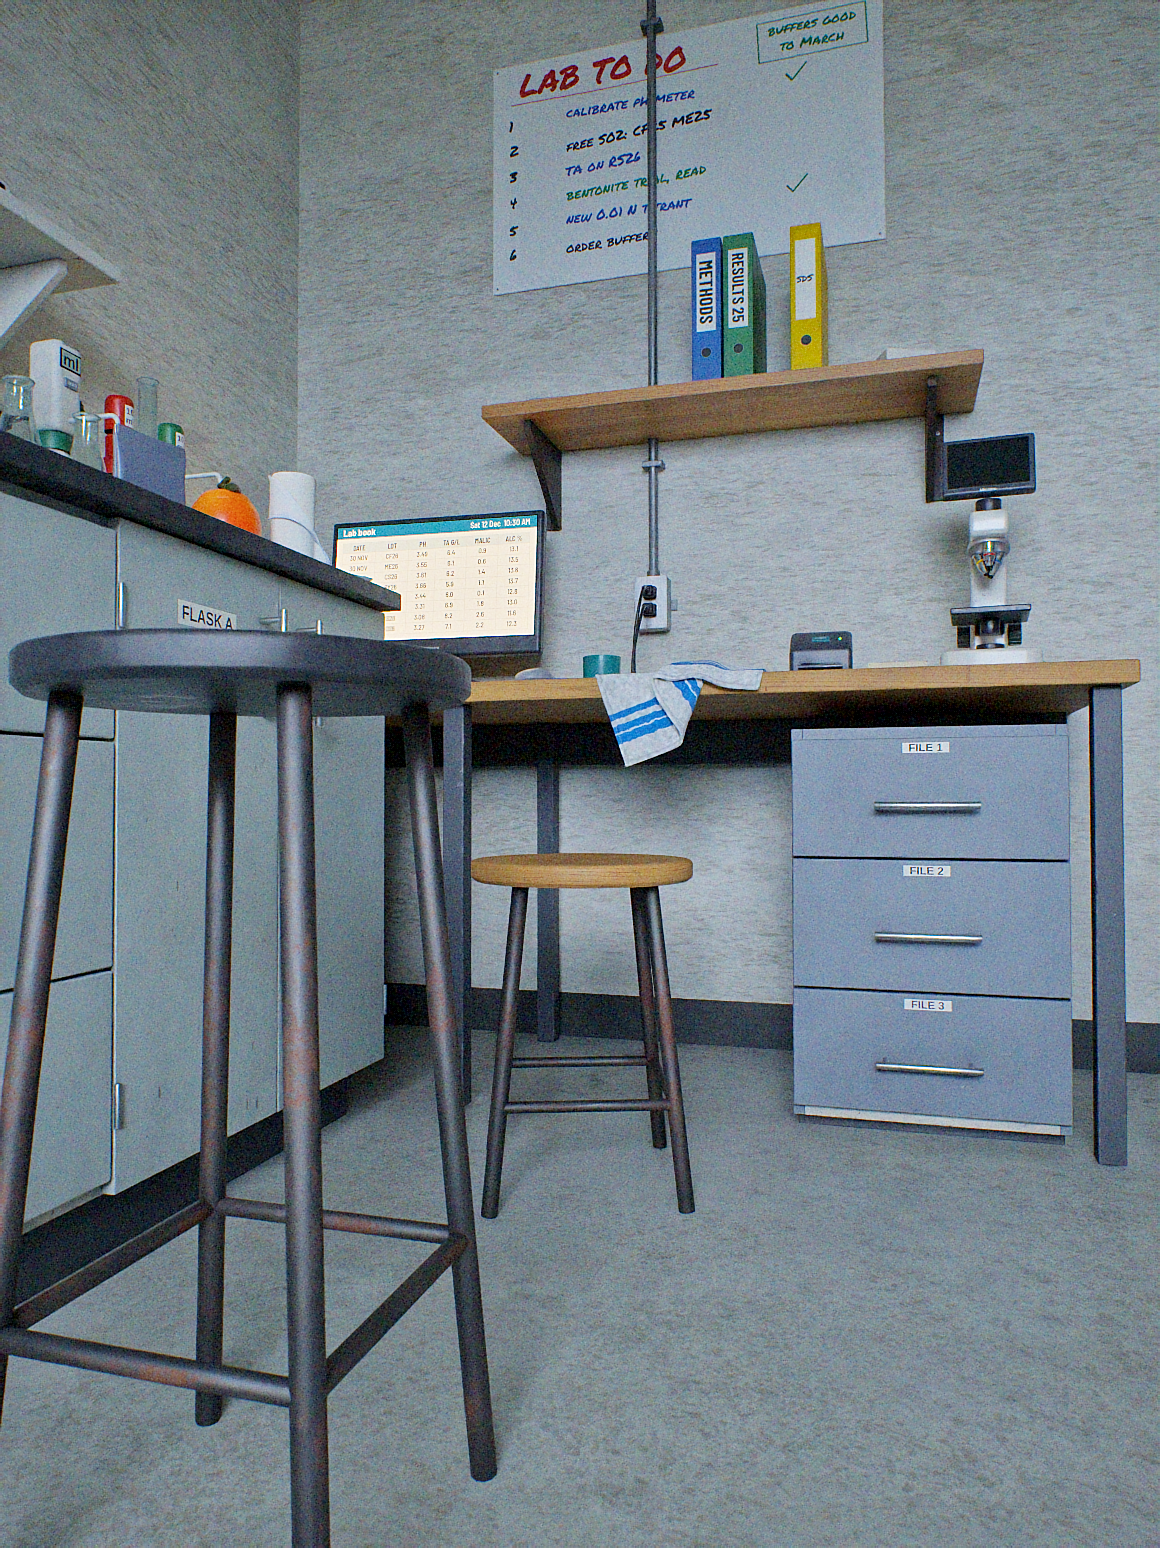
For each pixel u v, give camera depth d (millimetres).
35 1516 799
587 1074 2083
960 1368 1007
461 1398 959
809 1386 977
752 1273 1210
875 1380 987
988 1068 1621
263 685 667
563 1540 774
